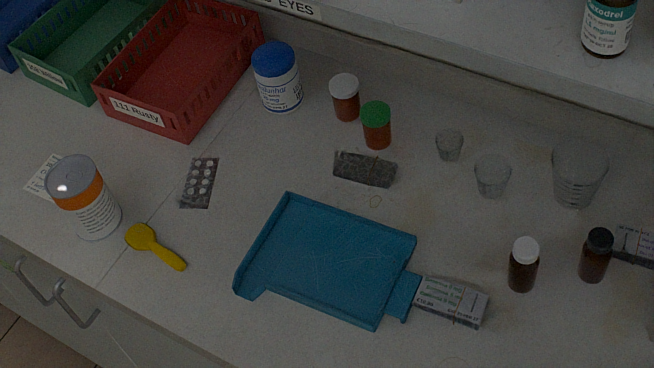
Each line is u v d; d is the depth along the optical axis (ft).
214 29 4.207
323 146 3.599
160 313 3.040
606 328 2.880
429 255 3.158
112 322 3.969
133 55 3.885
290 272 3.111
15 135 3.769
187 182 3.494
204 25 4.221
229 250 3.231
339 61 3.990
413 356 2.857
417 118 3.684
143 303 3.075
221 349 2.919
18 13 4.446
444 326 2.934
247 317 3.009
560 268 3.075
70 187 3.076
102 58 3.839
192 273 3.162
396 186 3.413
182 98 3.861
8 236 3.340
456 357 2.843
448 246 3.182
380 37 2.451
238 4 4.066
